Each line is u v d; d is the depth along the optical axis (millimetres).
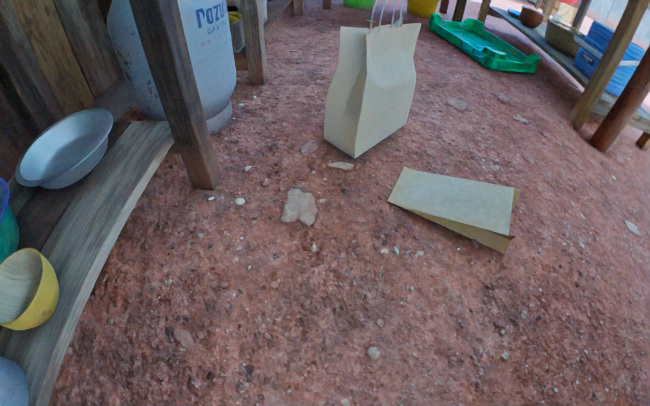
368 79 551
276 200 631
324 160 711
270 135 775
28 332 280
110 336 437
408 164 706
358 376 412
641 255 508
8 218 330
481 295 489
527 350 413
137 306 477
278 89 941
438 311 474
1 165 559
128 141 523
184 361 423
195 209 618
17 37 507
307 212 603
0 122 532
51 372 259
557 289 482
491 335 439
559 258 526
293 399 392
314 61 1089
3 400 188
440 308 477
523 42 1573
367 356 432
